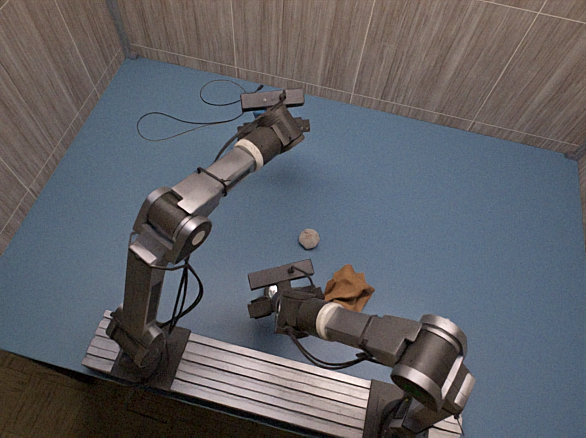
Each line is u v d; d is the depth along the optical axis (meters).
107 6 1.227
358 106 1.347
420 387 0.515
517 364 1.001
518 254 1.136
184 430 1.574
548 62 1.069
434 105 1.273
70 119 1.189
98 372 0.940
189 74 1.369
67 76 1.132
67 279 1.033
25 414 1.567
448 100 1.245
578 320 1.060
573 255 1.144
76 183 1.159
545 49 1.042
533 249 1.146
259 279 0.827
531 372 0.994
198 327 0.999
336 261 1.097
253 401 0.900
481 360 1.001
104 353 0.921
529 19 0.990
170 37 1.296
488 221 1.178
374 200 1.189
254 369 0.924
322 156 1.248
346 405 0.907
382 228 1.149
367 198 1.190
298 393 0.913
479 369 0.991
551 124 1.227
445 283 1.086
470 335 1.027
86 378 1.564
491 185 1.235
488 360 1.001
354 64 1.218
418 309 1.050
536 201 1.219
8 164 1.003
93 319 0.993
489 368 0.993
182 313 0.799
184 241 0.633
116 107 1.289
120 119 1.269
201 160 1.217
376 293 1.063
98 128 1.249
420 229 1.154
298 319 0.691
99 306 1.008
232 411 0.919
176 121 1.277
